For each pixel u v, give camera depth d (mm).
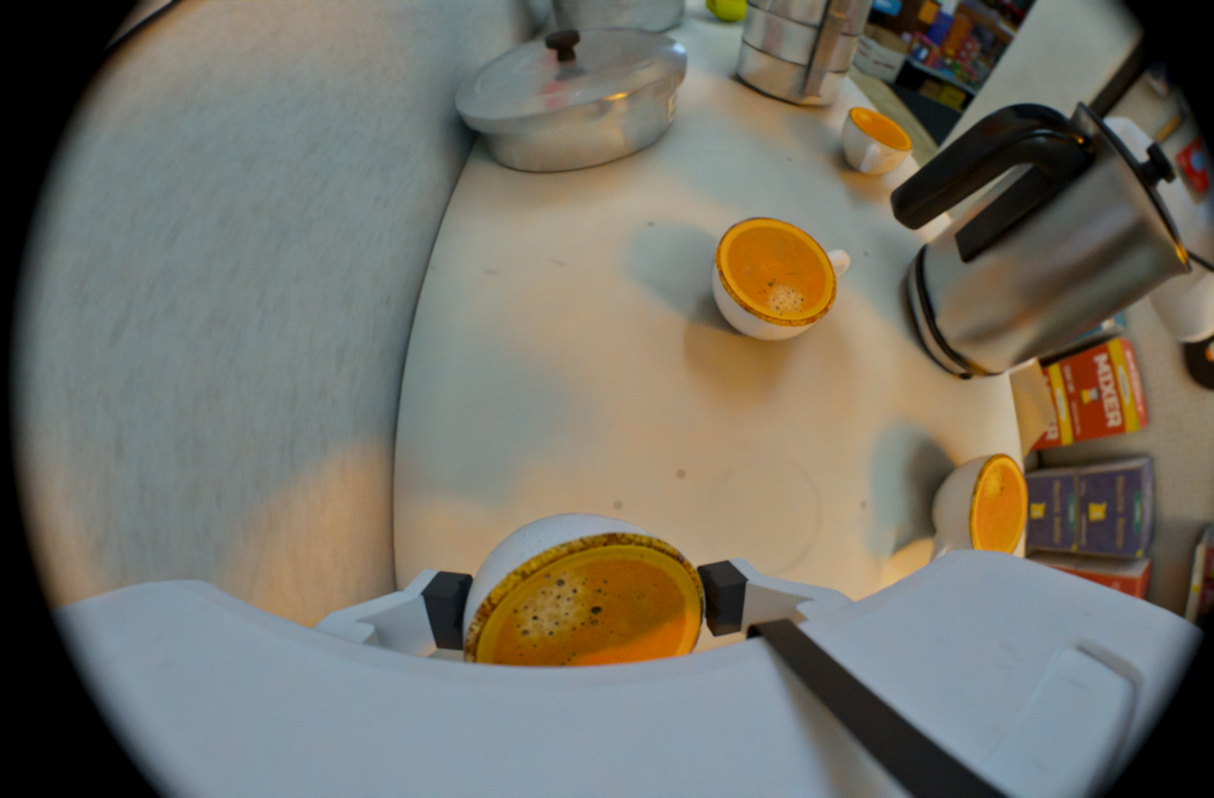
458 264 212
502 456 175
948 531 118
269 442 91
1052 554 511
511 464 173
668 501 163
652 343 185
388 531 165
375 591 140
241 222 67
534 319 195
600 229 209
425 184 201
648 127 210
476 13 193
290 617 78
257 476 82
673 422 173
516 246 211
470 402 184
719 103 247
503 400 183
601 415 177
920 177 100
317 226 112
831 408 168
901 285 185
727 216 206
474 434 179
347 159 120
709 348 182
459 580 72
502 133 183
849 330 179
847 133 191
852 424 165
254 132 58
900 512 148
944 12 855
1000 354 119
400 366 194
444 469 175
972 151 68
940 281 142
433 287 209
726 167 220
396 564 161
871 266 190
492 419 181
